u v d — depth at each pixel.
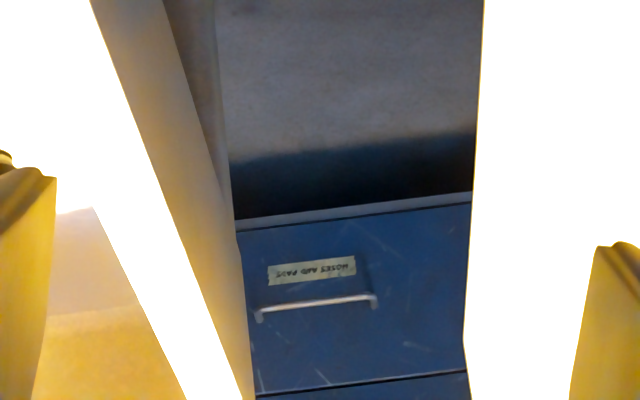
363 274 1.912
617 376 0.092
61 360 0.497
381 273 1.910
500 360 0.532
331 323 1.889
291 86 1.906
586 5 0.329
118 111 0.274
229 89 1.898
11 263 0.089
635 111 0.375
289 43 1.814
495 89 0.396
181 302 0.355
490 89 0.407
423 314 1.883
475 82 1.939
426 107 1.987
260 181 2.133
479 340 0.541
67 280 0.473
